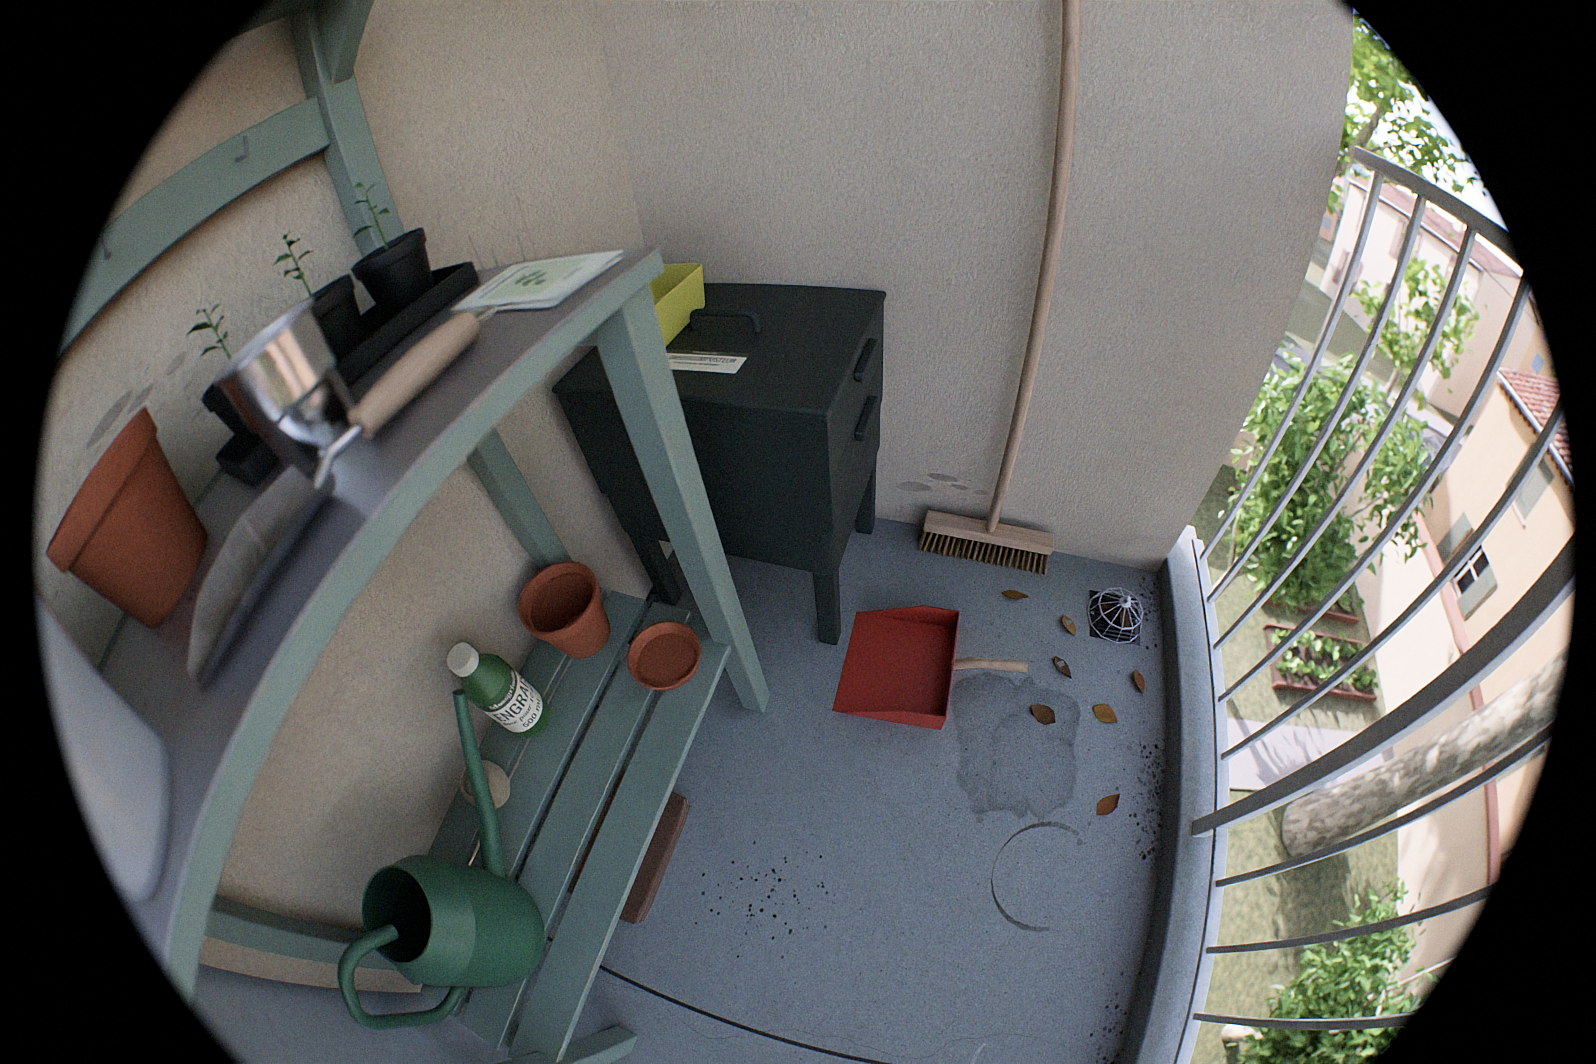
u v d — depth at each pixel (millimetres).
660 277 776
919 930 680
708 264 845
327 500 202
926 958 648
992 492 1060
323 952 315
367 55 238
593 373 693
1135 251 596
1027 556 1097
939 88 515
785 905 726
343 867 415
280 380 177
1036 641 992
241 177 179
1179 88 382
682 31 510
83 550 89
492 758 647
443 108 368
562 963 467
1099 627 994
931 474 1077
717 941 689
